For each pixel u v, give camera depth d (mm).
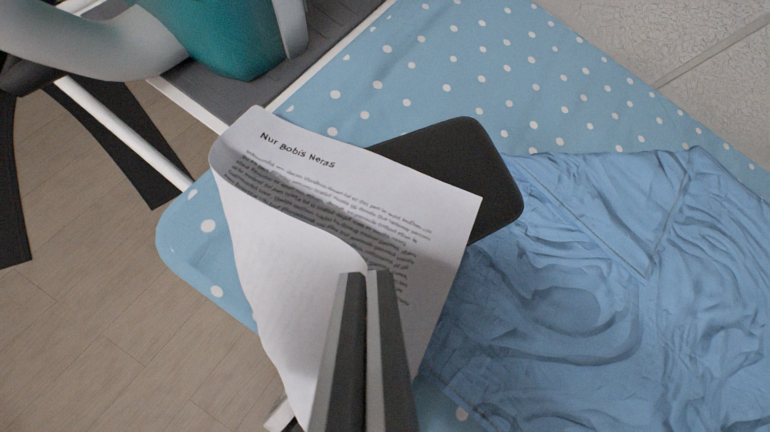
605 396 155
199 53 161
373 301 72
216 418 810
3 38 108
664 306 183
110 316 828
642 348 168
